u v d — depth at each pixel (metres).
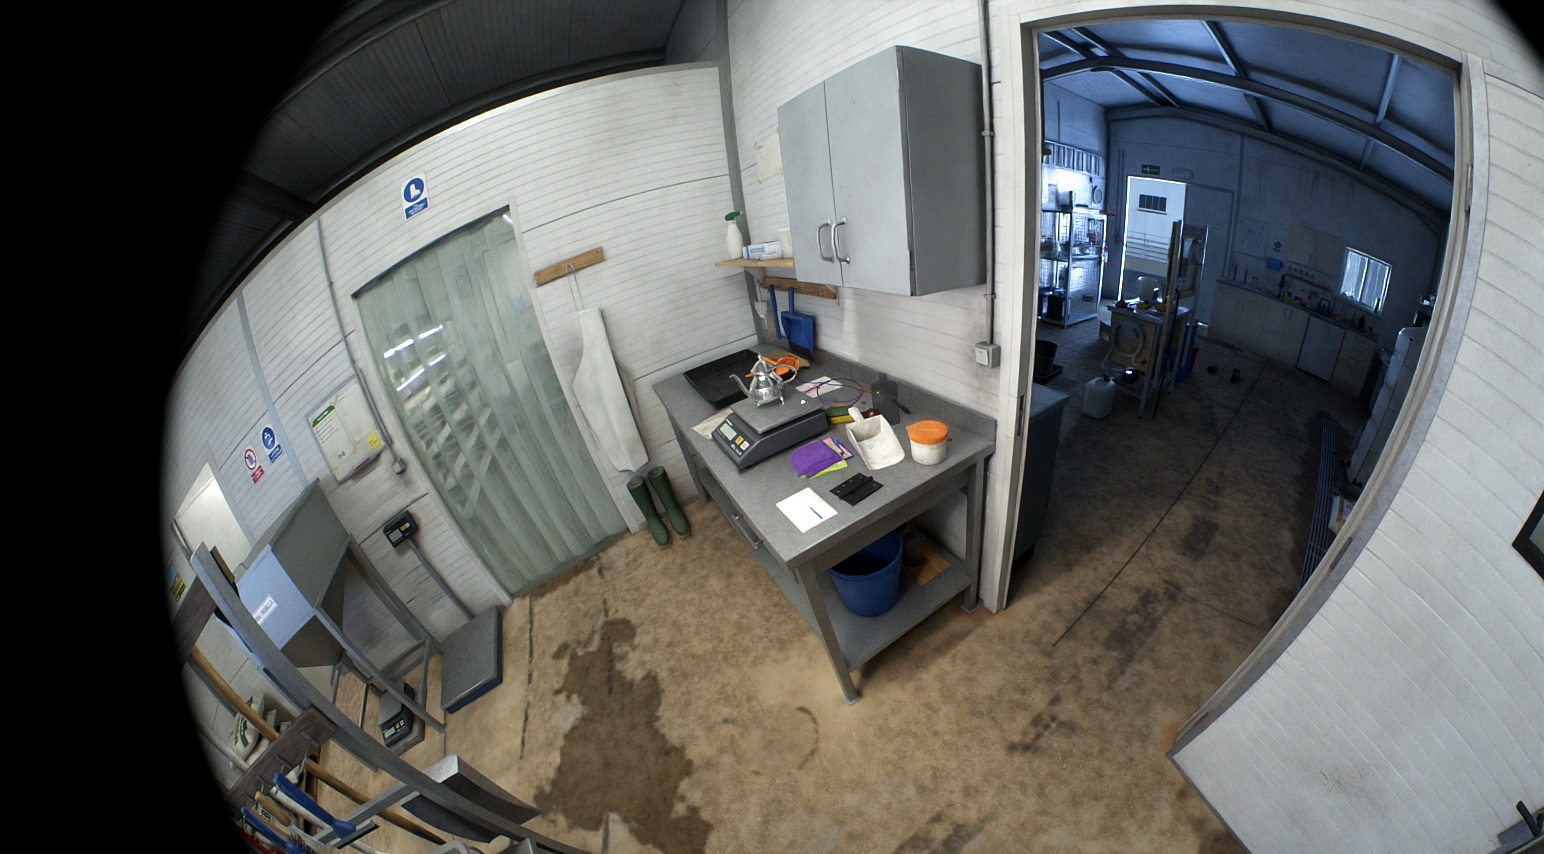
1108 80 3.634
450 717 1.202
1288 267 4.183
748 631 1.829
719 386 1.917
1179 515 2.290
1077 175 5.131
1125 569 2.007
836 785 1.286
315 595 0.521
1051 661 1.649
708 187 1.769
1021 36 0.597
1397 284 2.899
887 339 1.556
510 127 0.866
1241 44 1.465
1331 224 3.315
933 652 1.726
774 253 1.625
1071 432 3.074
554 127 1.033
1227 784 0.966
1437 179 1.260
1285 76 1.592
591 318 1.644
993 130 0.812
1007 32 0.606
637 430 2.062
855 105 0.741
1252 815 0.858
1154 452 2.828
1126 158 5.155
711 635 1.807
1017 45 0.617
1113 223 6.019
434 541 1.395
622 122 1.258
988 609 1.880
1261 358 4.663
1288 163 3.312
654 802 1.162
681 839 1.065
